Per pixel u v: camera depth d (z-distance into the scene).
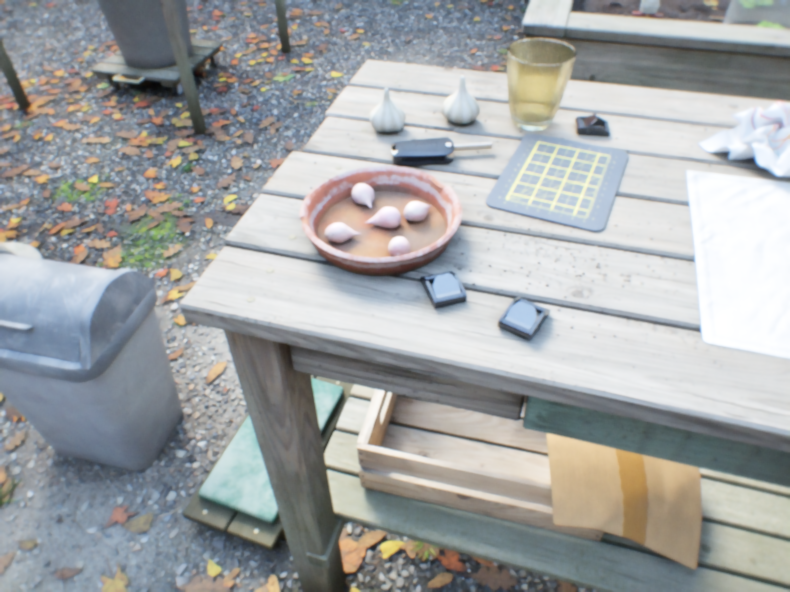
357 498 1.038
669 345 0.530
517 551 0.966
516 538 0.981
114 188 2.228
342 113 0.859
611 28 1.935
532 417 0.609
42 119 2.646
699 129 0.805
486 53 3.067
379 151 0.780
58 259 1.936
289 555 1.233
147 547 1.250
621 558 0.955
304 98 2.744
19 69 3.039
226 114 2.647
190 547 1.248
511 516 0.983
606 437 0.597
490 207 0.686
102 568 1.215
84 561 1.228
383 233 0.644
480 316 0.561
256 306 0.576
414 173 0.687
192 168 2.310
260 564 1.220
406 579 1.196
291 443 0.765
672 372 0.508
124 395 1.211
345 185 0.689
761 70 1.888
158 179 2.276
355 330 0.551
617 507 0.877
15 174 2.306
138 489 1.345
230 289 0.594
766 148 0.726
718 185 0.706
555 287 0.587
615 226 0.655
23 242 1.998
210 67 3.001
